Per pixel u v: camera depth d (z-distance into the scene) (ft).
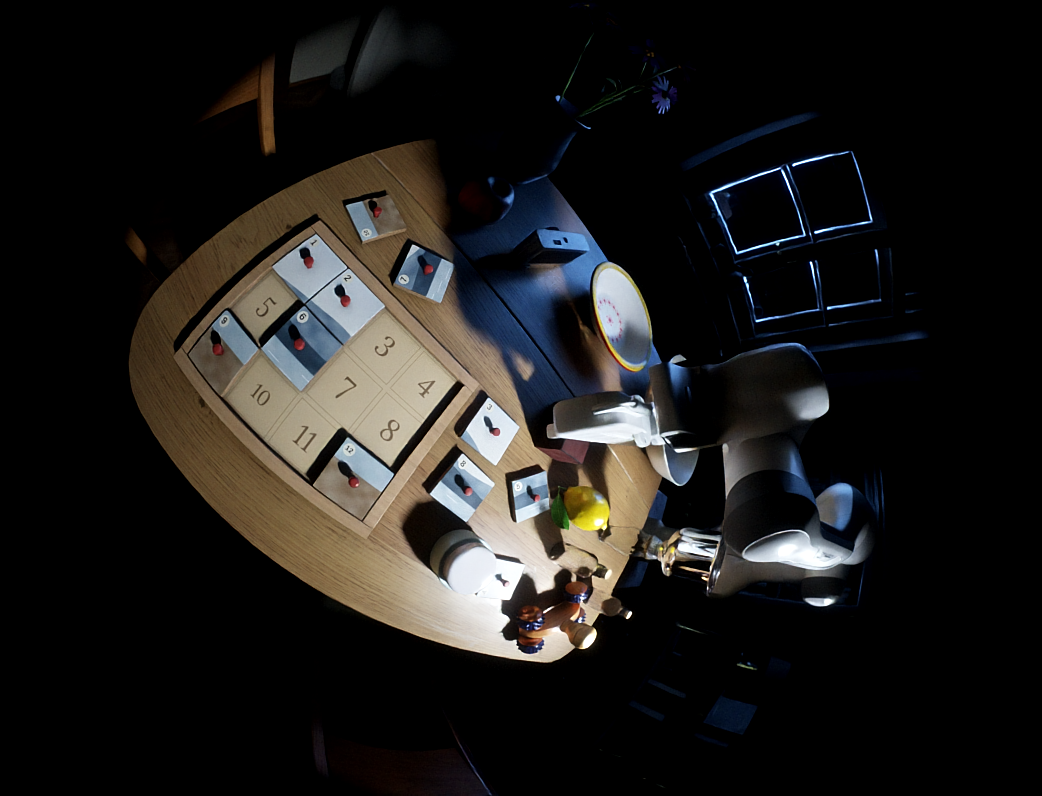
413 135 3.218
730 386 0.623
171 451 0.357
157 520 0.973
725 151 2.090
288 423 0.624
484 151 1.140
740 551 0.521
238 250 0.499
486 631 0.961
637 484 1.736
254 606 1.605
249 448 0.526
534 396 1.211
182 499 1.318
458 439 0.981
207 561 1.366
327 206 0.688
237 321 0.519
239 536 1.747
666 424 0.628
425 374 0.905
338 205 0.714
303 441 0.649
